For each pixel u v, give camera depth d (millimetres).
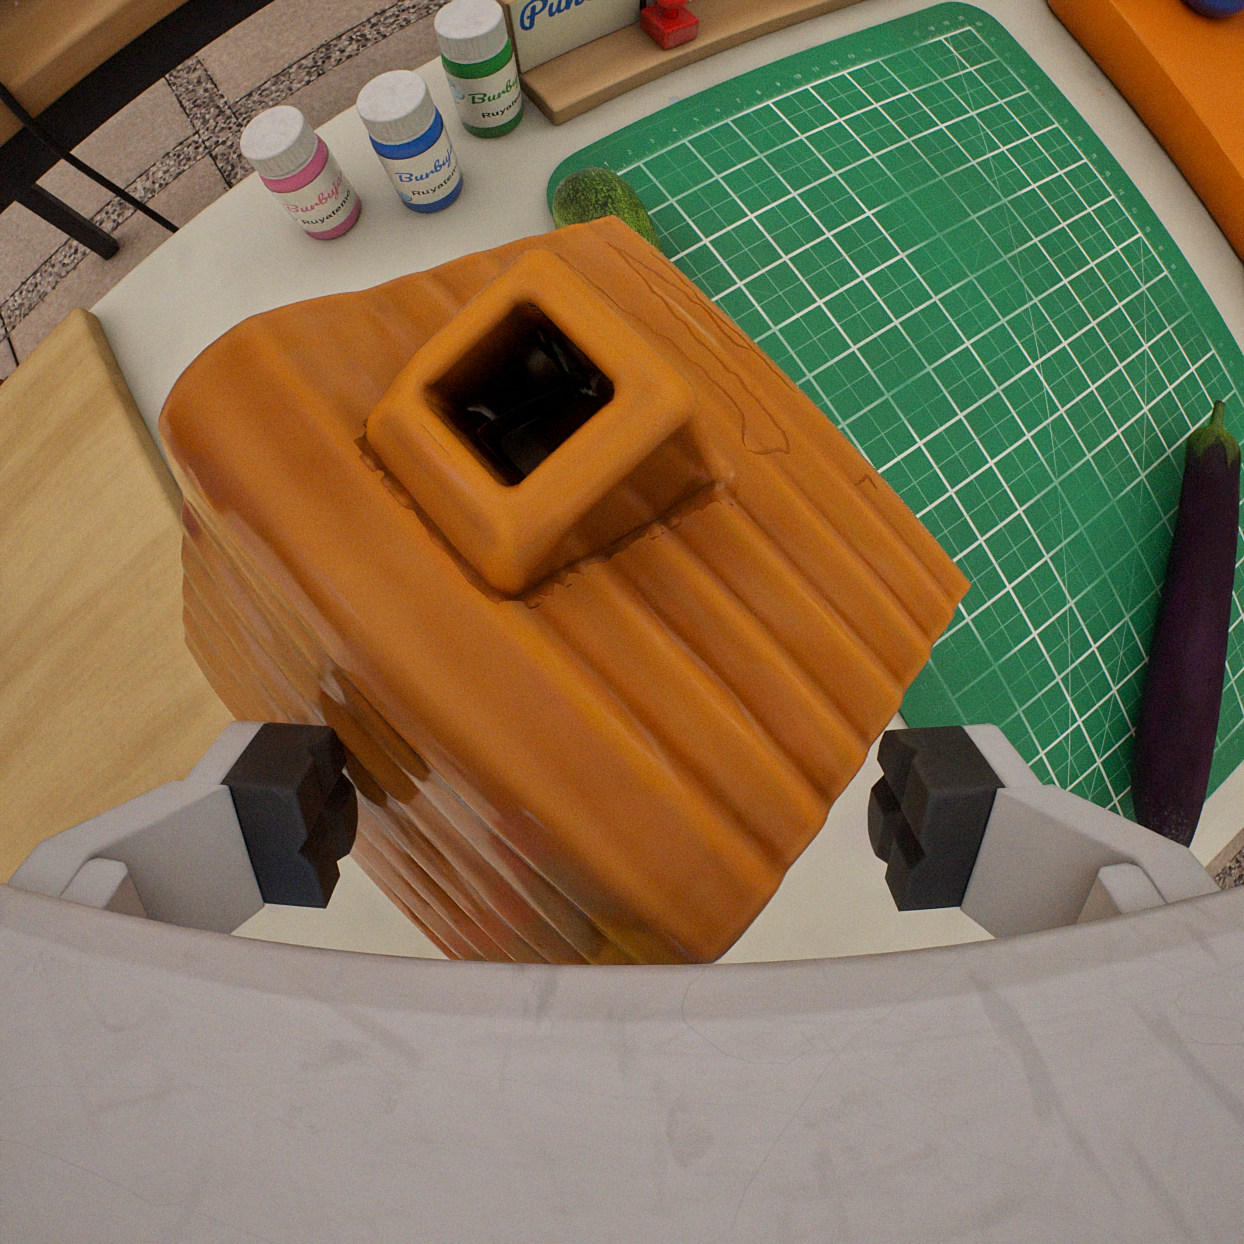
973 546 330
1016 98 323
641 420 63
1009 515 330
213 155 1053
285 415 69
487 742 67
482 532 66
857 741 89
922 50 322
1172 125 308
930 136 324
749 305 327
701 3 310
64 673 314
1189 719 291
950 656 332
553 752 68
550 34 289
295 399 70
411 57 1047
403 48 1046
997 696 332
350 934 339
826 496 105
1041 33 324
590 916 74
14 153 341
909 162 325
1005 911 80
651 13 293
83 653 313
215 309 330
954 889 86
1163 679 303
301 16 1042
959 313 327
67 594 312
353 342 79
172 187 1053
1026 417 329
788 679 87
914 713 333
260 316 74
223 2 344
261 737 90
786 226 326
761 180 325
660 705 77
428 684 67
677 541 90
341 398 73
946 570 112
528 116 328
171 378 331
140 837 70
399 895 119
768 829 78
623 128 324
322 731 92
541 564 70
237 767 83
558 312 64
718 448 99
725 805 76
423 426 65
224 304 330
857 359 328
